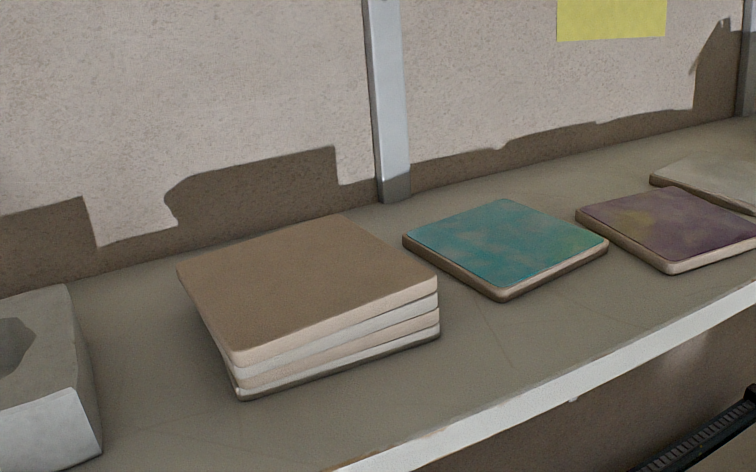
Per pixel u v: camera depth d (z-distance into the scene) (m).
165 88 0.396
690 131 0.610
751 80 0.638
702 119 0.642
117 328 0.348
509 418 0.274
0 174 0.367
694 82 0.614
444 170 0.516
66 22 0.352
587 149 0.579
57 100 0.367
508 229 0.406
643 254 0.368
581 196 0.471
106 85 0.378
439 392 0.278
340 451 0.249
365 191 0.491
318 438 0.257
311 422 0.267
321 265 0.324
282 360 0.274
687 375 0.837
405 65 0.465
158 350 0.325
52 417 0.232
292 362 0.281
